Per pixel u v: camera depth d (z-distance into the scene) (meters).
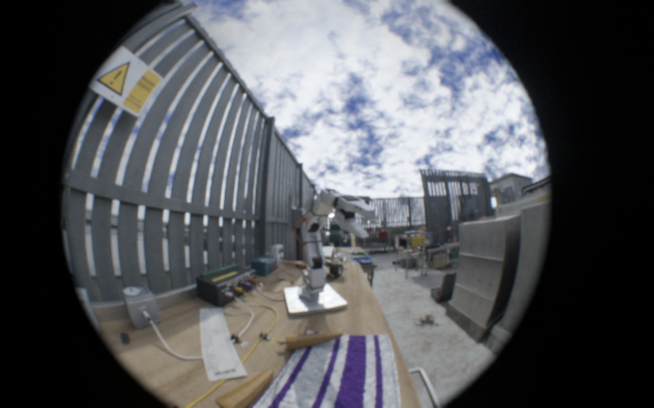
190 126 0.520
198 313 0.252
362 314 0.312
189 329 0.177
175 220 0.472
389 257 3.924
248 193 1.064
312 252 0.426
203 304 0.305
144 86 0.174
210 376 0.079
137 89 0.152
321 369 0.136
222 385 0.070
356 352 0.169
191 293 0.316
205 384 0.057
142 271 0.739
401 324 0.928
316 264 0.408
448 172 2.588
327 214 0.415
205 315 0.254
